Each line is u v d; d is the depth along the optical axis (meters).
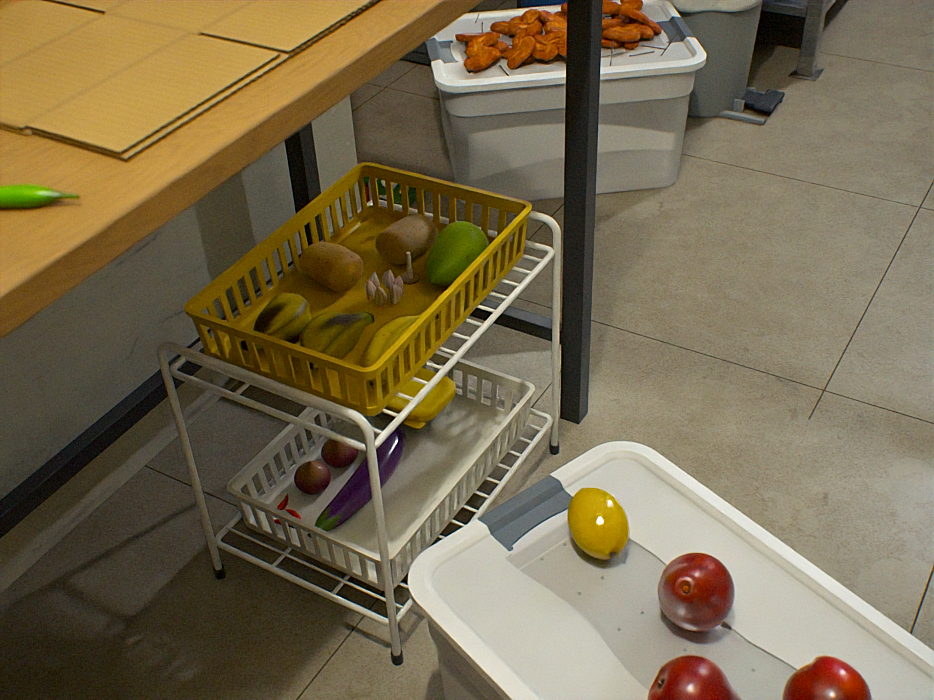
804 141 2.356
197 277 1.674
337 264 1.354
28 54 0.894
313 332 1.256
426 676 1.371
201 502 1.417
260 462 1.478
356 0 0.949
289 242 1.385
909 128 2.377
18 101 0.827
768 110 2.414
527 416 1.579
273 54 0.871
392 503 1.497
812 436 1.665
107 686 1.382
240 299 1.327
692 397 1.745
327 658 1.398
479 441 1.582
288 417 1.212
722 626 1.096
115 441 1.612
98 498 1.616
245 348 1.277
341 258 1.359
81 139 0.775
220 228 1.686
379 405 1.196
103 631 1.448
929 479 1.586
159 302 1.617
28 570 1.534
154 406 1.570
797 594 1.114
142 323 1.599
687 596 1.033
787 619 1.093
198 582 1.504
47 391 1.480
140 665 1.404
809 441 1.657
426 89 2.634
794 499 1.569
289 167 1.718
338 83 0.868
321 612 1.455
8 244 0.687
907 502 1.554
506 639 1.088
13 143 0.791
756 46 2.731
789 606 1.104
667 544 1.174
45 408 1.486
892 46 2.695
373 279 1.355
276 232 1.363
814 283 1.963
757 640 1.077
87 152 0.775
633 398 1.750
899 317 1.877
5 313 0.653
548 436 1.692
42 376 1.464
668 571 1.068
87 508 1.602
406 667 1.383
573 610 1.117
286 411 1.765
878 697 1.019
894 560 1.476
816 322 1.877
